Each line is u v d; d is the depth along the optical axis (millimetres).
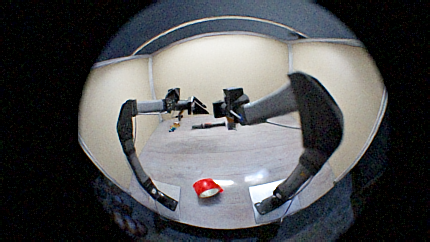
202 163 501
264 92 860
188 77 704
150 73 543
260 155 538
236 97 334
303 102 102
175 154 543
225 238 401
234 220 238
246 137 670
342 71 157
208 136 688
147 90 602
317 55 298
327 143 81
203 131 737
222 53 612
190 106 443
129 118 152
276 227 480
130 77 293
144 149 546
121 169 211
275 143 608
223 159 526
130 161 151
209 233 450
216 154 556
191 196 329
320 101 79
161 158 501
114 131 215
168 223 409
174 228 371
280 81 794
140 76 426
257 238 373
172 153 548
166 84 694
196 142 639
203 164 495
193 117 927
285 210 239
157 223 302
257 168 468
